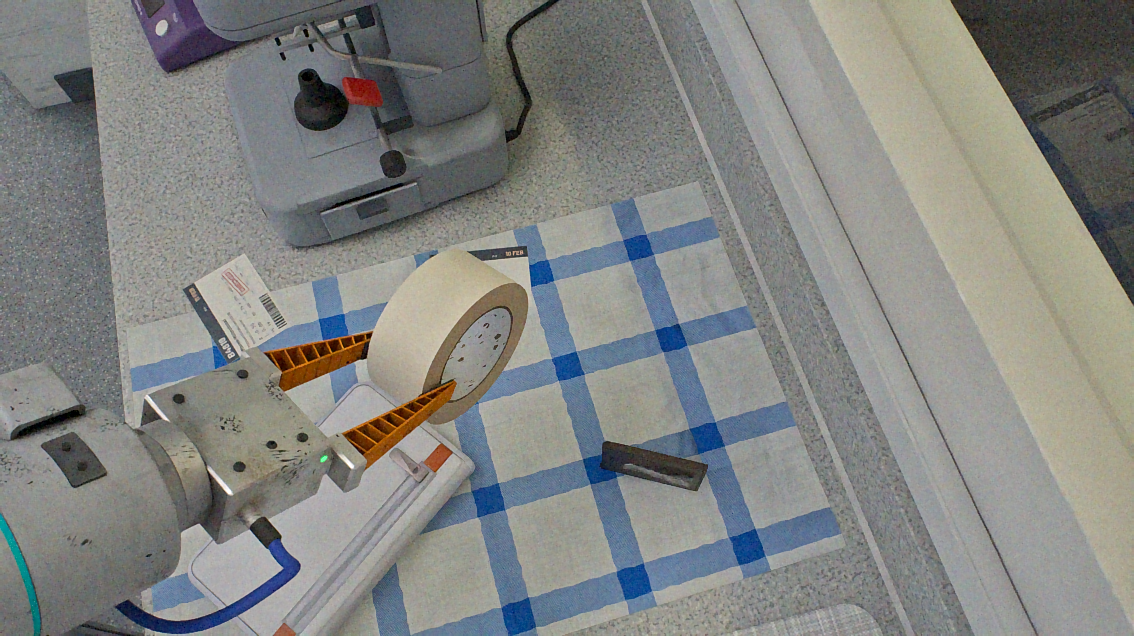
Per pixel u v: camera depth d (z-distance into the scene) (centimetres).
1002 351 58.3
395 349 61.8
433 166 89.7
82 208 202.0
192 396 52.2
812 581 80.7
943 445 67.5
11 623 40.3
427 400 61.4
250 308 91.8
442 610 79.8
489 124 90.7
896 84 67.0
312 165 88.9
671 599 80.1
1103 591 53.2
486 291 62.2
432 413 62.6
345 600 77.5
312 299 92.3
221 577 78.2
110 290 193.6
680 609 79.8
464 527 82.8
